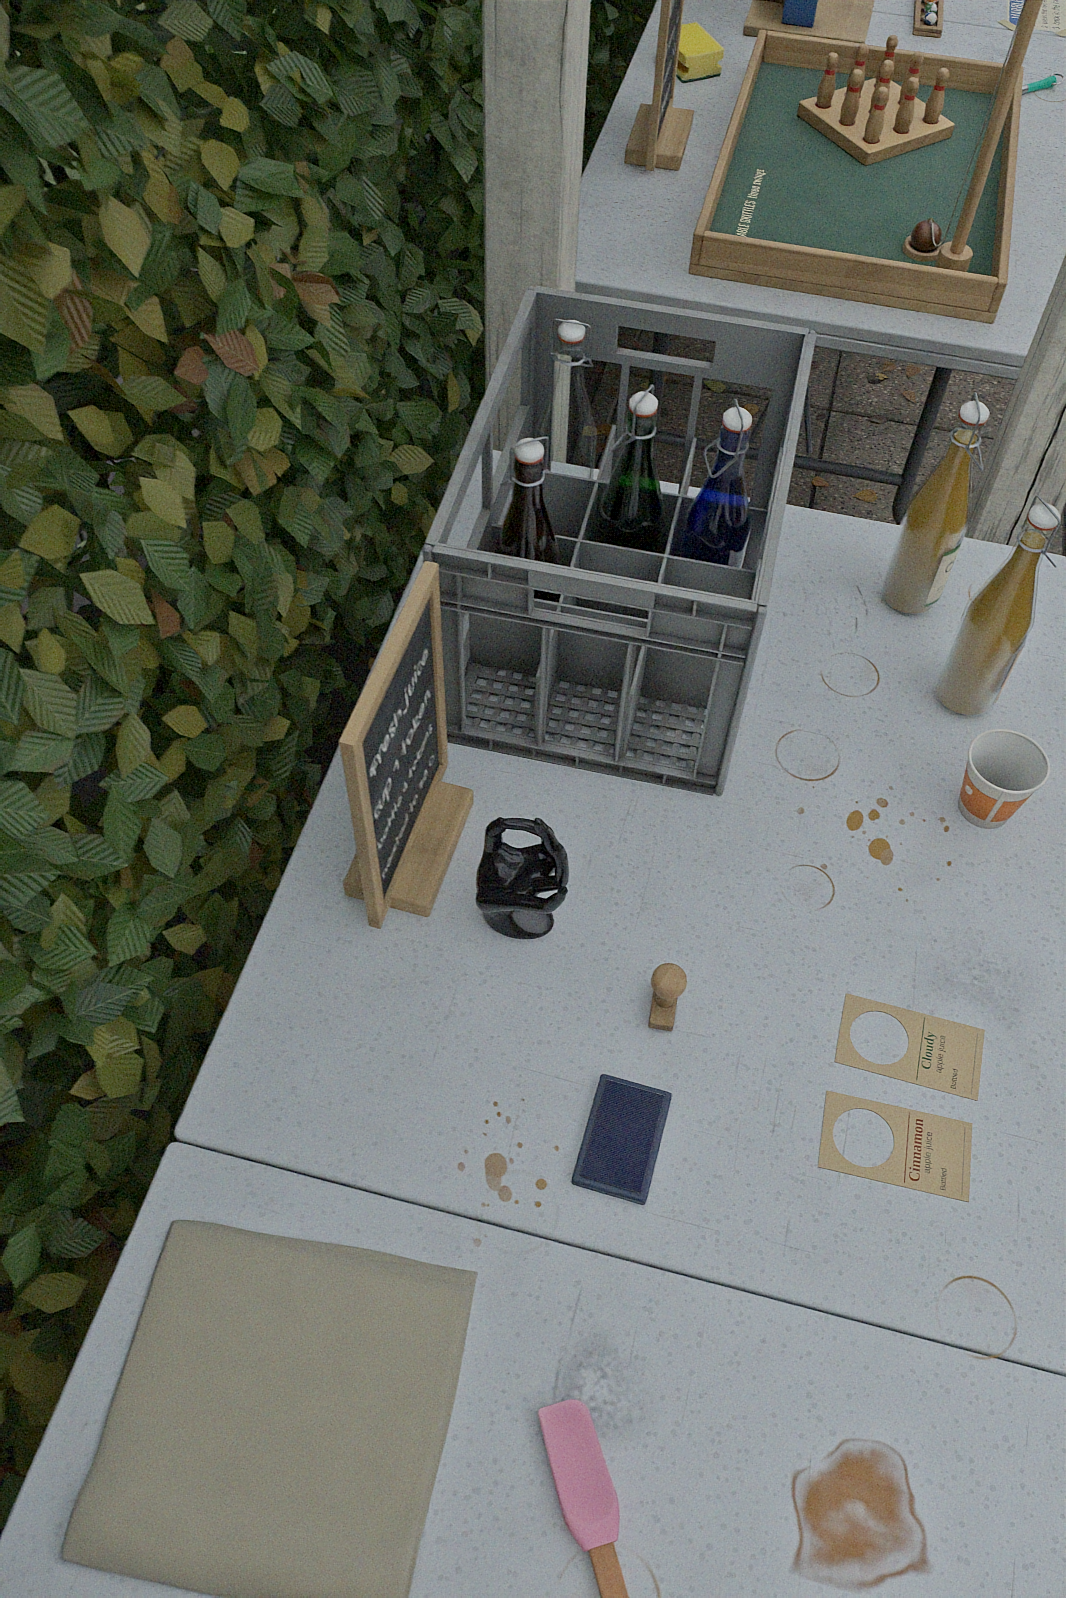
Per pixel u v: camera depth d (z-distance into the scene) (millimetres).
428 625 1133
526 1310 1036
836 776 1342
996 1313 1041
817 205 1912
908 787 1336
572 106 1422
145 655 1130
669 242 1883
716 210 1900
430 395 2822
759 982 1206
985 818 1291
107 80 884
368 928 1231
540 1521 952
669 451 2738
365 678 2364
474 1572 933
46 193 1052
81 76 870
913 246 1839
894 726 1381
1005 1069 1161
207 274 1125
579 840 1292
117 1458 960
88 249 1035
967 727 1382
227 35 2030
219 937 1320
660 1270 1057
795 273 1798
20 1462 1316
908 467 2129
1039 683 1418
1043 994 1204
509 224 1527
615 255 1862
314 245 1288
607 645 1339
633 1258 1063
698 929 1237
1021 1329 1035
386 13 1388
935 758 1358
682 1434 987
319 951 1216
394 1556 925
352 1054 1158
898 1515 958
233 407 1152
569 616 1176
